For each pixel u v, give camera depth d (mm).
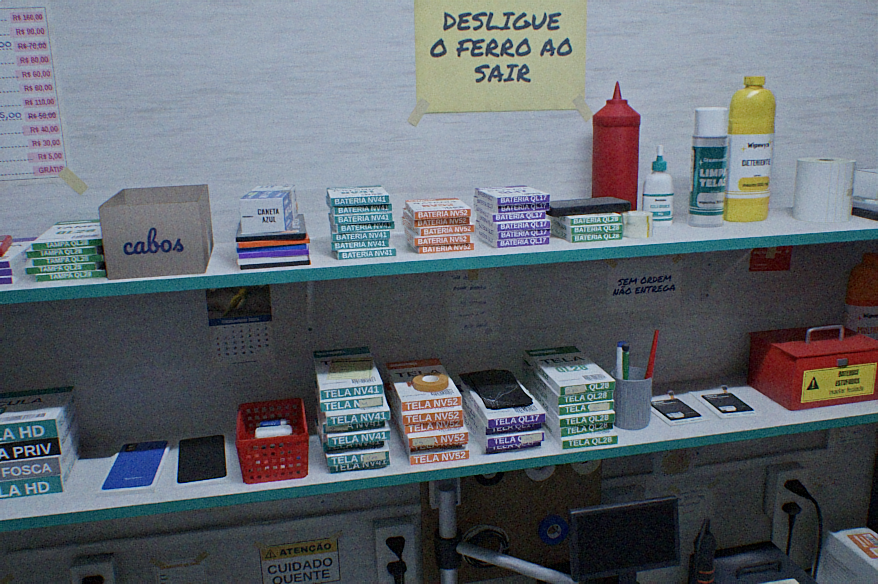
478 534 1490
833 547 1621
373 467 1254
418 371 1371
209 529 1438
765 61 1448
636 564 1282
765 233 1284
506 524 1556
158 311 1333
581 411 1306
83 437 1359
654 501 1285
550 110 1388
